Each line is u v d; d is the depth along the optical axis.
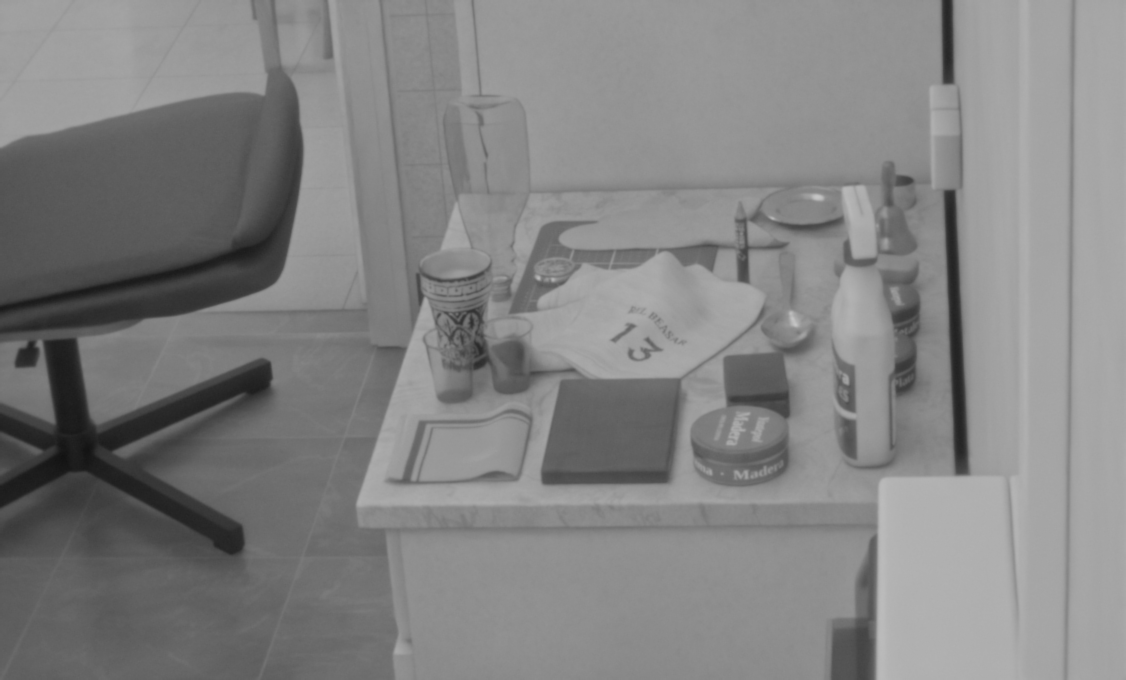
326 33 6.543
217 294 4.334
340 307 5.379
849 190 2.817
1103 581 0.815
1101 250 0.802
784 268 3.285
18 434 4.944
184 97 6.419
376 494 2.890
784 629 2.899
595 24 3.440
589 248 3.370
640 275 3.189
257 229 4.315
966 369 2.971
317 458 4.854
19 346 5.330
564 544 2.882
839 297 2.839
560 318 3.190
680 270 3.222
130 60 6.660
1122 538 0.737
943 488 1.264
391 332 5.200
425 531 2.894
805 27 3.412
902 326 3.093
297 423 4.973
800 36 3.418
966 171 2.787
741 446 2.841
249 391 5.081
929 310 3.171
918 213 3.404
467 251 3.121
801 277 3.270
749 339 3.139
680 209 3.451
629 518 2.847
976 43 2.268
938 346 3.091
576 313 3.190
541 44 3.459
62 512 4.749
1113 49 0.740
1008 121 1.554
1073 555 0.971
